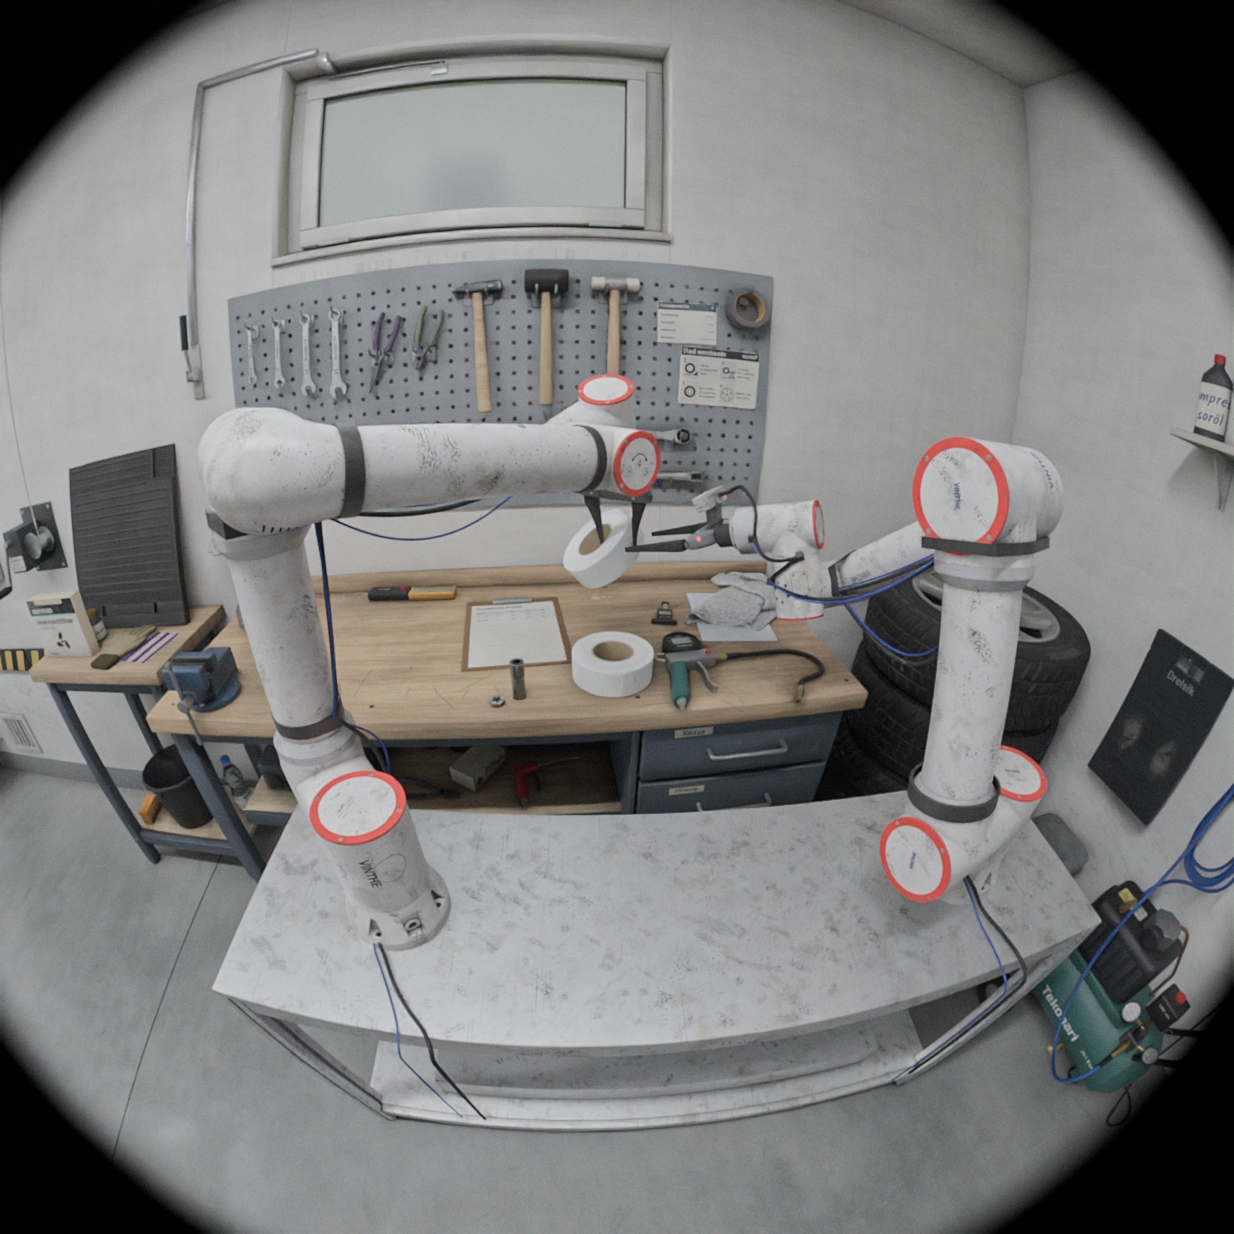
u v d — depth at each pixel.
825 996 0.513
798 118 0.927
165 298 0.947
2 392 0.904
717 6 0.751
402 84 0.844
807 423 1.332
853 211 1.057
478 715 0.923
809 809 0.811
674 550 0.870
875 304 1.184
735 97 0.898
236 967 0.499
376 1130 0.796
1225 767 0.649
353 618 1.243
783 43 0.809
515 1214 0.654
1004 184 0.988
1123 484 0.974
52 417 0.998
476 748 1.306
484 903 0.655
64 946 0.953
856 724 1.391
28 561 1.078
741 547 0.846
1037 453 0.439
